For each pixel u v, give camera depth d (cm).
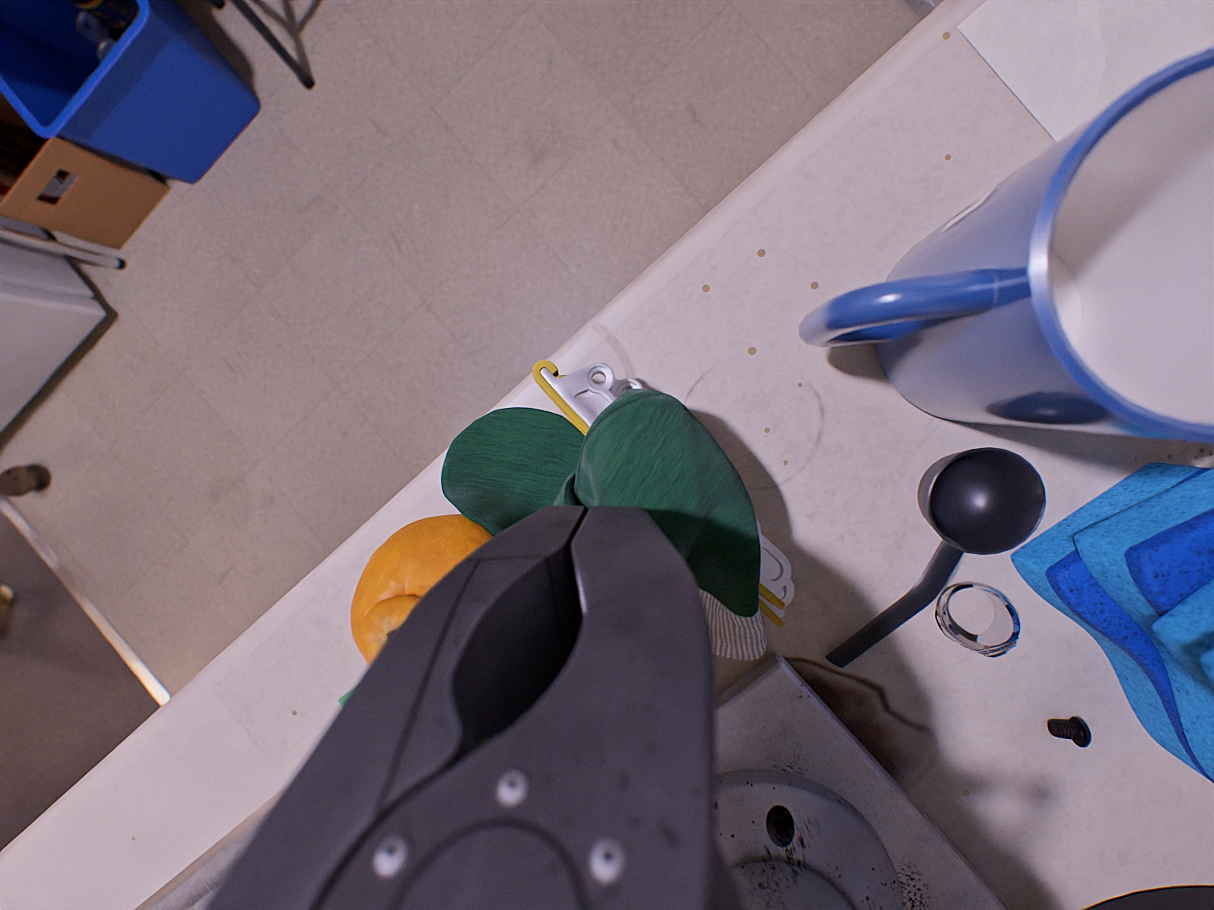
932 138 19.2
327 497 123.8
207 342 124.3
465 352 116.2
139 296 125.5
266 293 121.2
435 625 9.7
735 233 20.4
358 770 7.3
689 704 7.8
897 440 20.3
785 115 103.3
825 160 19.7
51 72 106.6
